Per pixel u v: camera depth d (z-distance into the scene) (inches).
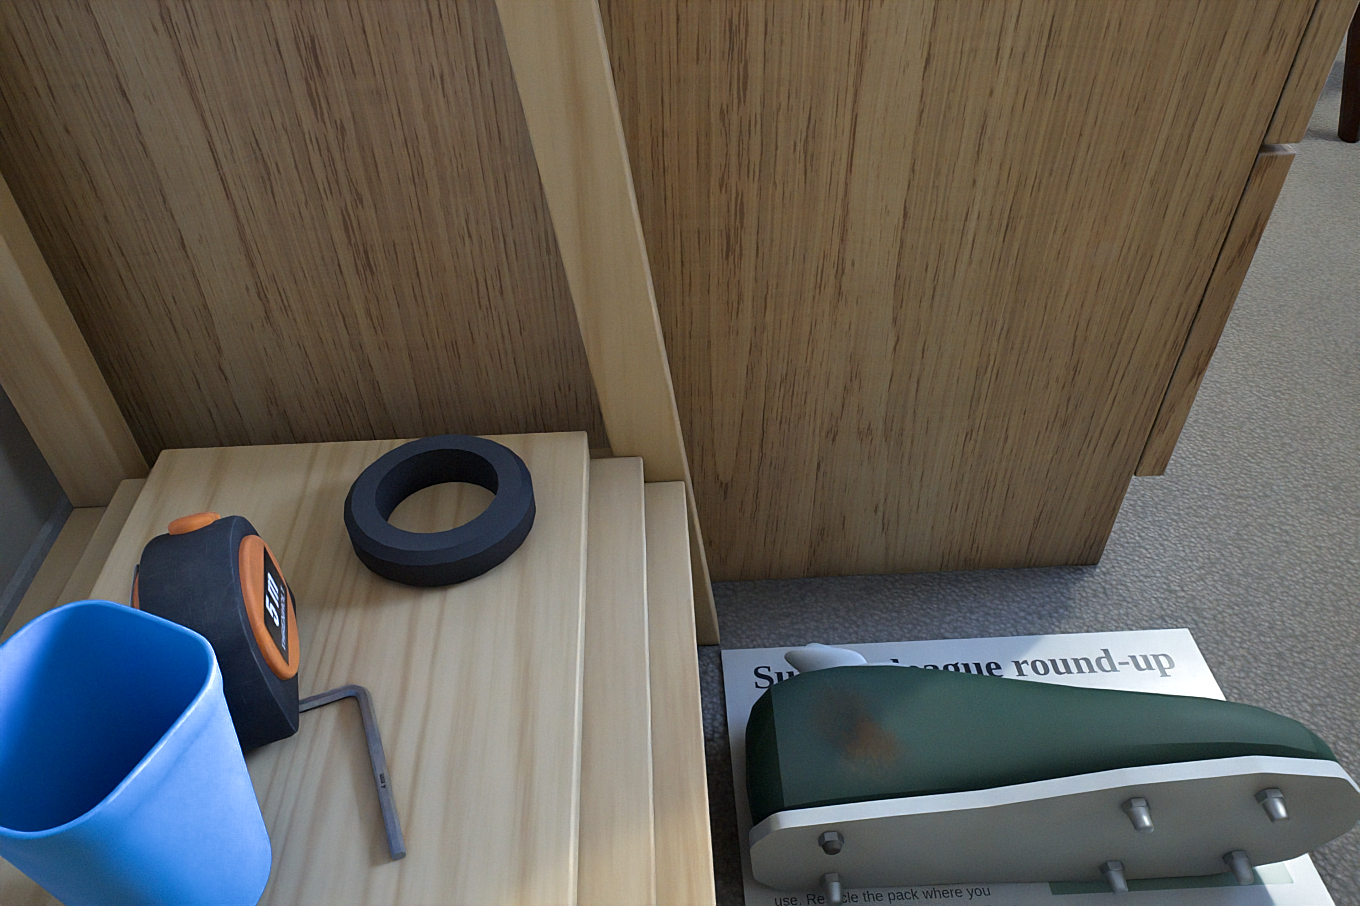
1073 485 23.51
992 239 19.06
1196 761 17.11
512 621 15.79
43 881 10.31
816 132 17.51
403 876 12.77
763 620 24.37
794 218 18.60
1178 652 23.26
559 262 19.03
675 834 14.59
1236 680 22.75
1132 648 23.38
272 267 18.87
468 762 13.95
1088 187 18.41
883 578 25.26
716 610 24.63
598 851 13.69
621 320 17.61
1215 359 31.63
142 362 20.19
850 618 24.34
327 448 18.99
